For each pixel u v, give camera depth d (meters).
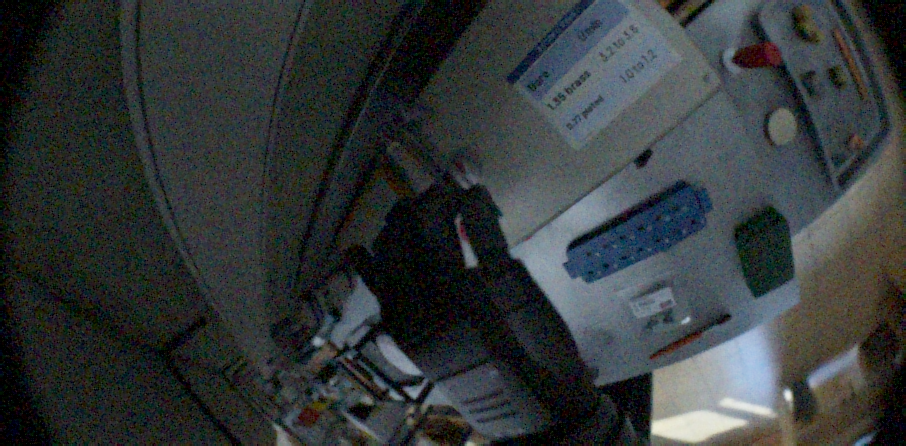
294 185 0.303
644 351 0.329
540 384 0.078
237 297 0.295
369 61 0.226
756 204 0.176
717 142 0.179
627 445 0.064
